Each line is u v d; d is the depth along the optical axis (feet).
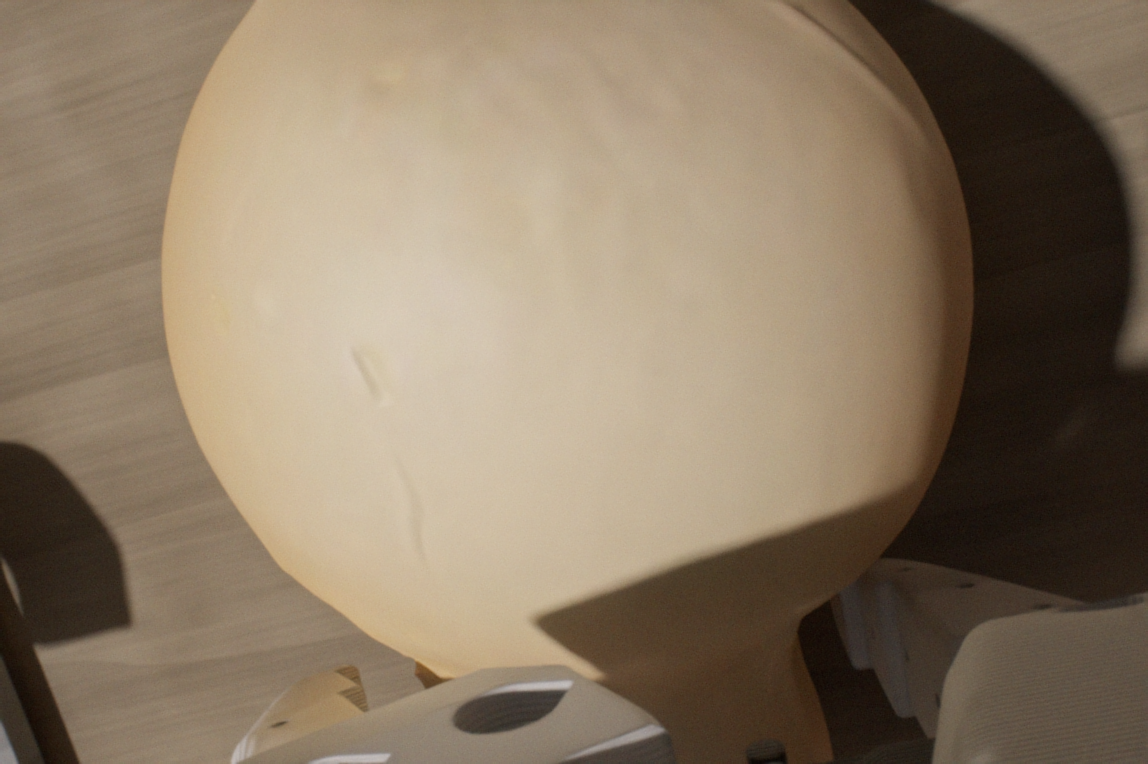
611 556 0.262
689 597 0.274
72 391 0.518
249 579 0.532
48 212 0.501
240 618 0.536
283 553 0.308
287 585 0.531
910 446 0.285
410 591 0.281
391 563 0.276
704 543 0.263
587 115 0.249
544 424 0.247
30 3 0.483
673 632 0.284
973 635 0.183
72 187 0.498
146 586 0.536
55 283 0.508
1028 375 0.486
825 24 0.295
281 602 0.533
